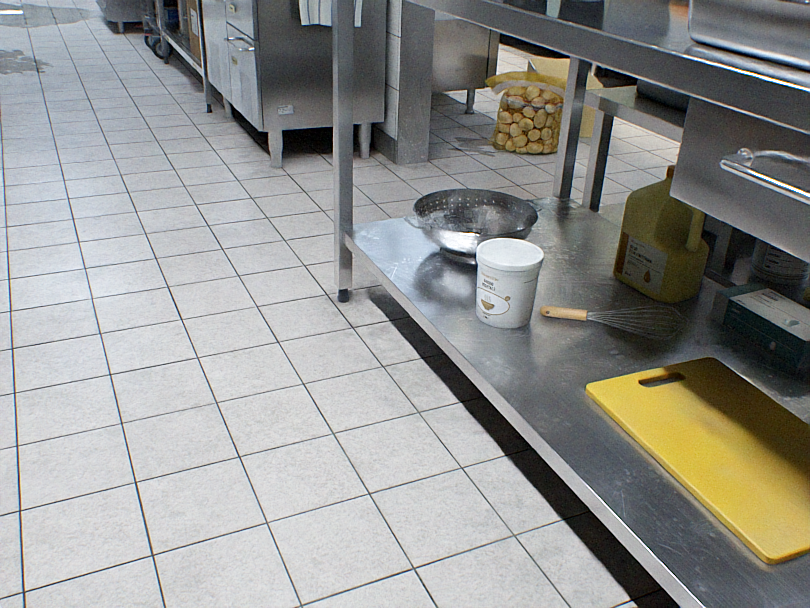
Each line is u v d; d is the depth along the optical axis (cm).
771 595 104.4
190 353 192.1
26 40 520.2
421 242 201.5
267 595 128.7
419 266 188.9
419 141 323.1
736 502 117.8
